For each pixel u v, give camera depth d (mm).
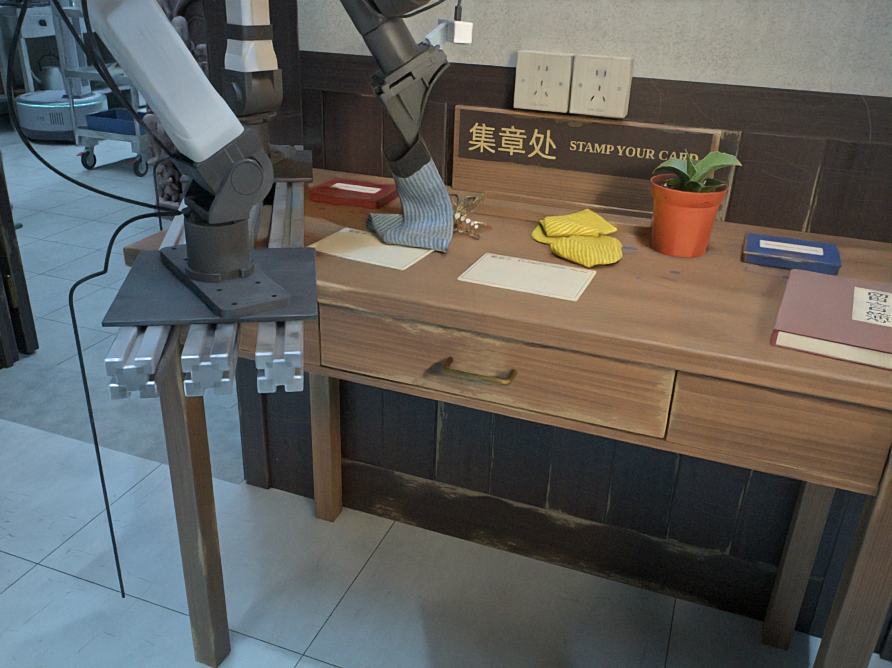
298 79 1411
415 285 960
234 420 2084
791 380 801
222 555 1625
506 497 1611
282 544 1661
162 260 877
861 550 862
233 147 752
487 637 1452
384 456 1682
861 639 904
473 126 1309
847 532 1376
